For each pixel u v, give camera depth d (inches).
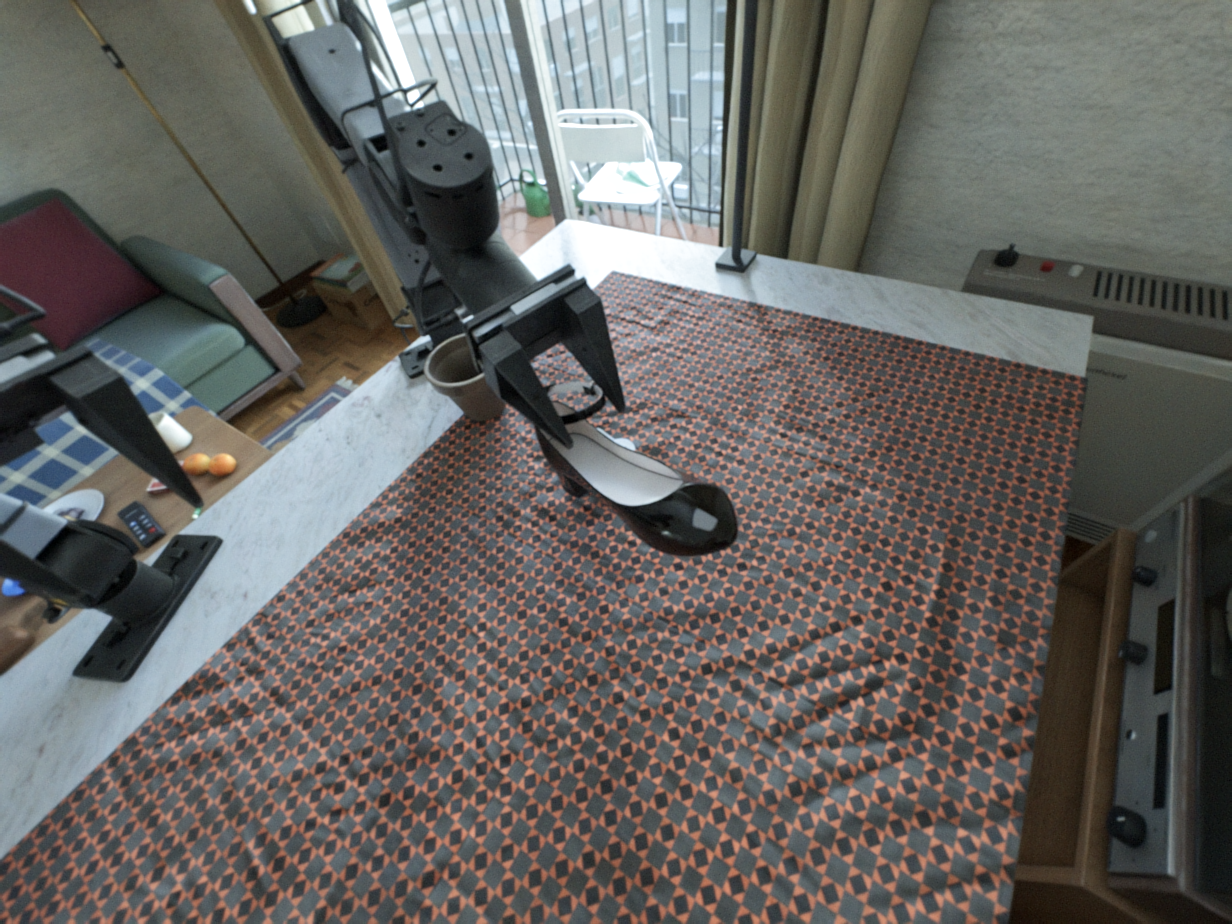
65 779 19.96
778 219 41.45
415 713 19.73
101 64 78.00
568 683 19.68
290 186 99.00
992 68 34.00
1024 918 28.67
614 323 33.89
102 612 22.39
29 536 19.07
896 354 28.56
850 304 31.92
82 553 20.29
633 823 16.62
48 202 73.53
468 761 18.42
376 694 20.40
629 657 19.99
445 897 16.06
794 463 24.79
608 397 17.07
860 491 23.31
